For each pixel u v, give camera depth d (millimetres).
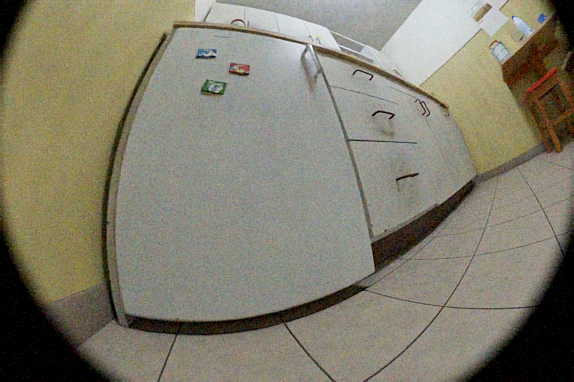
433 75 1421
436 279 192
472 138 1047
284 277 238
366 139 501
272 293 218
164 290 161
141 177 230
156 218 212
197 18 828
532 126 445
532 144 449
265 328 188
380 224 376
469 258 185
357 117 535
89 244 132
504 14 440
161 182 241
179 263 194
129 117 279
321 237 294
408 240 472
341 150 412
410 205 445
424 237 470
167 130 285
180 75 351
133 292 134
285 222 287
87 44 127
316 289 241
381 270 350
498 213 267
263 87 420
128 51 262
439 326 80
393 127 600
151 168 244
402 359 60
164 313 139
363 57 1628
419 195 484
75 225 113
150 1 275
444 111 1143
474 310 64
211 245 227
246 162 316
